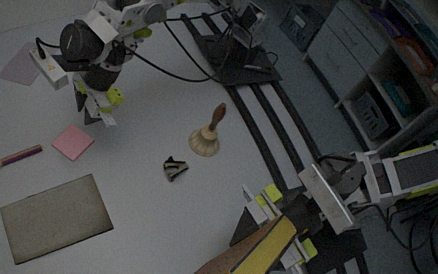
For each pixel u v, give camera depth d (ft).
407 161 1.016
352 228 1.658
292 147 2.228
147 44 2.670
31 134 2.268
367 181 1.016
